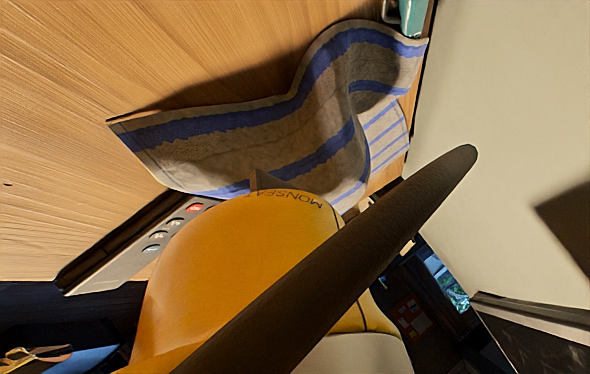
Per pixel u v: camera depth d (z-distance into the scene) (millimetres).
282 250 63
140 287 1886
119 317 2048
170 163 201
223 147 221
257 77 218
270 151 247
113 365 2237
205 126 211
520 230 473
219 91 208
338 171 270
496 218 515
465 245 759
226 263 59
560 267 447
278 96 244
